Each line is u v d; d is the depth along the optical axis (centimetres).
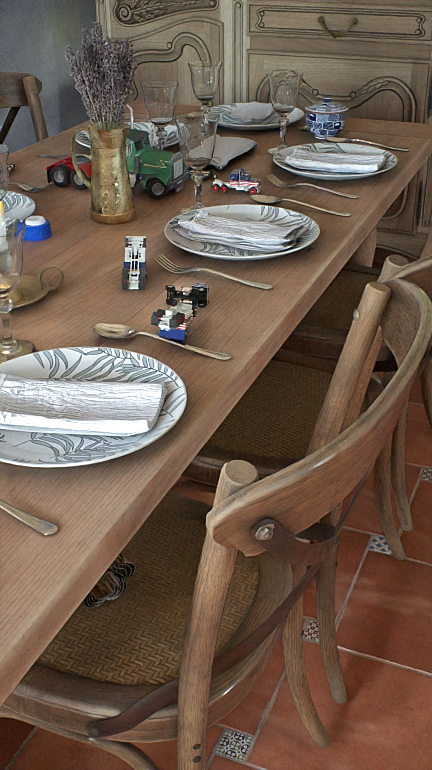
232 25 301.9
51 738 155.5
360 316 111.6
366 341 112.7
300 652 140.8
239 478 75.3
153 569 125.4
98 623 116.4
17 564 80.4
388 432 89.3
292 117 231.4
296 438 155.2
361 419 79.3
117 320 125.8
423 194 303.1
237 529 74.4
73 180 180.8
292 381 173.1
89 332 122.5
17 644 72.4
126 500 88.7
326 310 202.0
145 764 107.7
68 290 135.5
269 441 154.6
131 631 115.1
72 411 101.2
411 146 209.0
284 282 137.4
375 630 177.4
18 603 76.0
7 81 238.1
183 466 99.8
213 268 142.8
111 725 104.4
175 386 104.8
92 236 156.6
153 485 92.7
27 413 100.4
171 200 174.3
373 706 160.9
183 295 130.4
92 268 143.3
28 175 190.7
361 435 78.2
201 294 128.8
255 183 176.0
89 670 109.8
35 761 151.4
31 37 323.2
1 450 94.4
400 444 198.1
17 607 75.6
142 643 113.3
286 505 75.4
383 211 177.3
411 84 286.8
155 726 105.1
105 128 157.8
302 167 190.1
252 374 117.2
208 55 308.7
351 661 170.3
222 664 102.0
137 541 131.0
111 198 160.1
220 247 149.0
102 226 161.2
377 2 280.5
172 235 151.2
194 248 147.7
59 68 343.5
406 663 169.7
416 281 116.9
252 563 127.0
